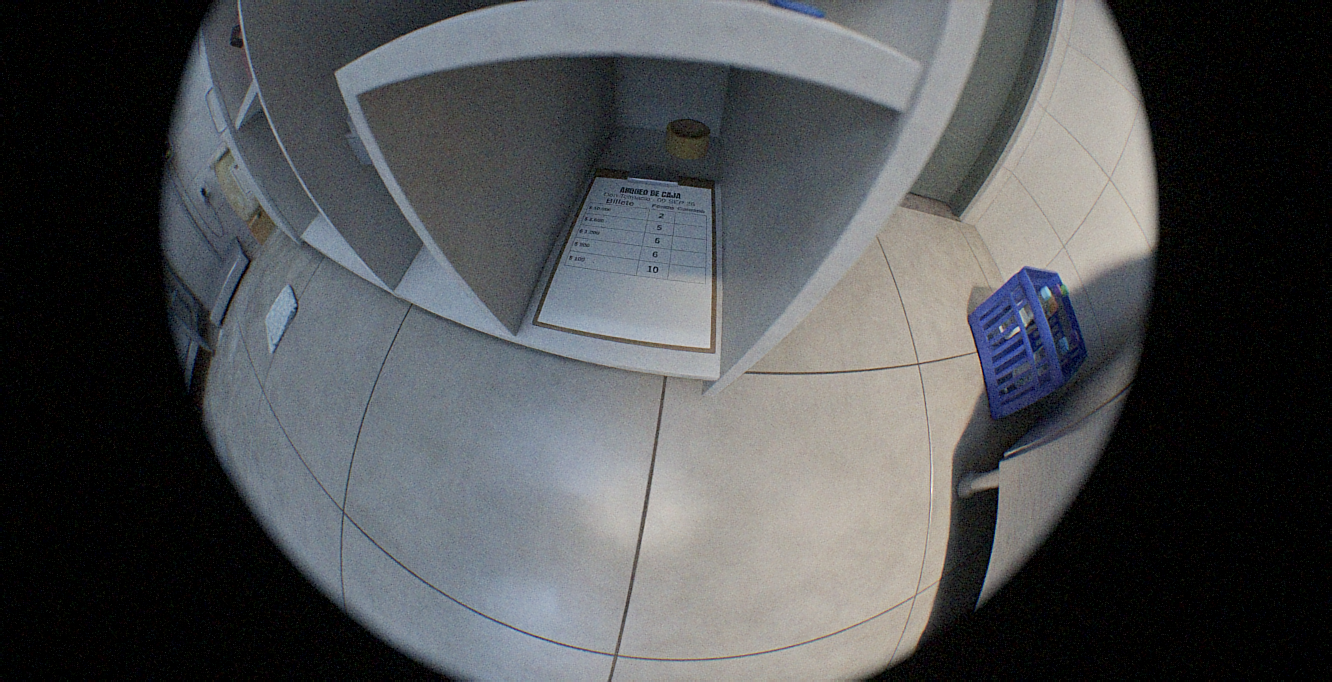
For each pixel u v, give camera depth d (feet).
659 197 1.577
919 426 0.936
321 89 0.478
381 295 1.384
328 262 1.461
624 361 0.976
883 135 0.262
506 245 0.907
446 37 0.224
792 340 1.419
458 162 0.614
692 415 1.152
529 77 0.861
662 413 1.158
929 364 1.201
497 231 0.844
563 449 0.997
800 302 0.484
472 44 0.233
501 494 0.781
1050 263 0.916
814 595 0.373
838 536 0.614
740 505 0.830
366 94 0.297
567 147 1.324
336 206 0.678
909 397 1.082
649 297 1.153
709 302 1.146
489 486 0.794
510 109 0.800
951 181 2.204
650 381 1.267
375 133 0.344
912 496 0.638
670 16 0.208
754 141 0.943
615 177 1.688
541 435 1.029
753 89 1.003
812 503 0.785
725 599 0.457
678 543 0.705
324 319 1.113
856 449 0.944
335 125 0.602
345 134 0.656
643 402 1.192
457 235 0.648
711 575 0.570
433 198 0.543
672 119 2.070
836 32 0.187
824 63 0.212
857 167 0.322
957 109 1.641
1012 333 0.924
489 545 0.563
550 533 0.689
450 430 0.942
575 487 0.875
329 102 0.539
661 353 1.005
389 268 1.018
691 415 1.152
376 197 0.909
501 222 0.862
